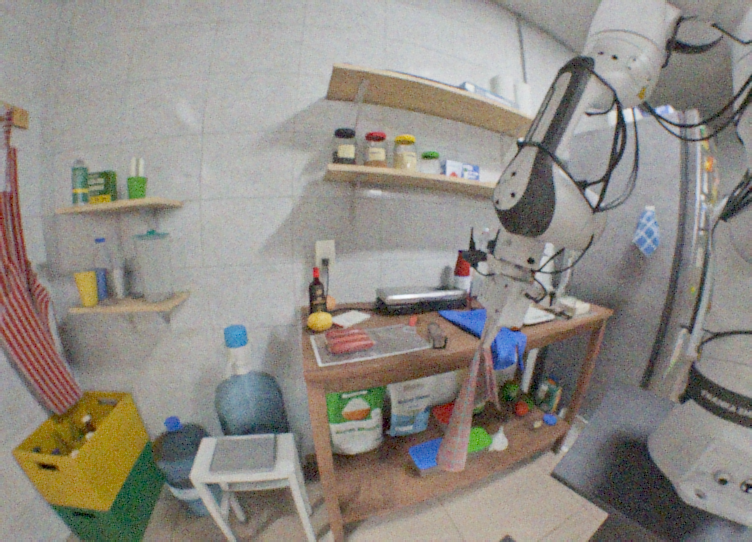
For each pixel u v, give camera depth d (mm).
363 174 794
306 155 877
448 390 1317
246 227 862
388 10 823
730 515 93
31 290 473
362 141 929
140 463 702
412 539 747
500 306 406
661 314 757
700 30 128
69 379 562
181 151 725
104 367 742
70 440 553
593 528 639
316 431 577
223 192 810
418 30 883
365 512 695
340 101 868
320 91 836
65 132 528
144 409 828
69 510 392
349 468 892
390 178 856
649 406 304
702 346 188
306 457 1121
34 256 526
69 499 391
